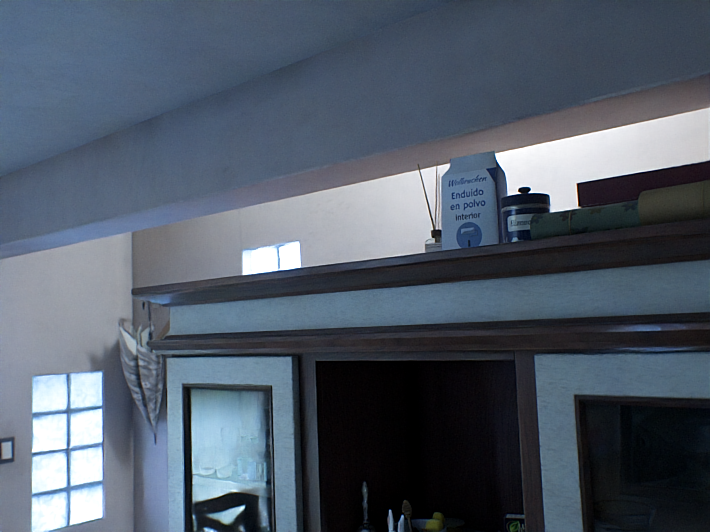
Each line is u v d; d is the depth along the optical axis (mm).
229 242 3430
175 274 3701
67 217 2480
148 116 2157
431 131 1492
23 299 3473
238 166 1894
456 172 1451
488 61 1411
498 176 1402
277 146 1798
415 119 1521
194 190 2014
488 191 1391
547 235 1156
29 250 2987
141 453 3819
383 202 2825
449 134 1463
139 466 3825
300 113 1750
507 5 1389
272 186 1883
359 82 1630
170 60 1729
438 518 1381
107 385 3787
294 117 1763
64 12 1456
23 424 3418
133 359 3592
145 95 1970
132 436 3878
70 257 3687
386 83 1578
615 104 1285
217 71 1813
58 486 3536
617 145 2226
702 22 1154
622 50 1237
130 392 3893
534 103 1341
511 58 1378
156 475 3721
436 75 1491
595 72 1267
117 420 3815
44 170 2608
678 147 2108
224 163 1932
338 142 1663
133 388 3583
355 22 1556
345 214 2953
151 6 1444
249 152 1867
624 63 1234
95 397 3737
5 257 3195
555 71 1317
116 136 2298
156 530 3697
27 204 2683
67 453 3591
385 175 1802
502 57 1391
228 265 3427
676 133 2113
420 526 1420
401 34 1557
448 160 1667
